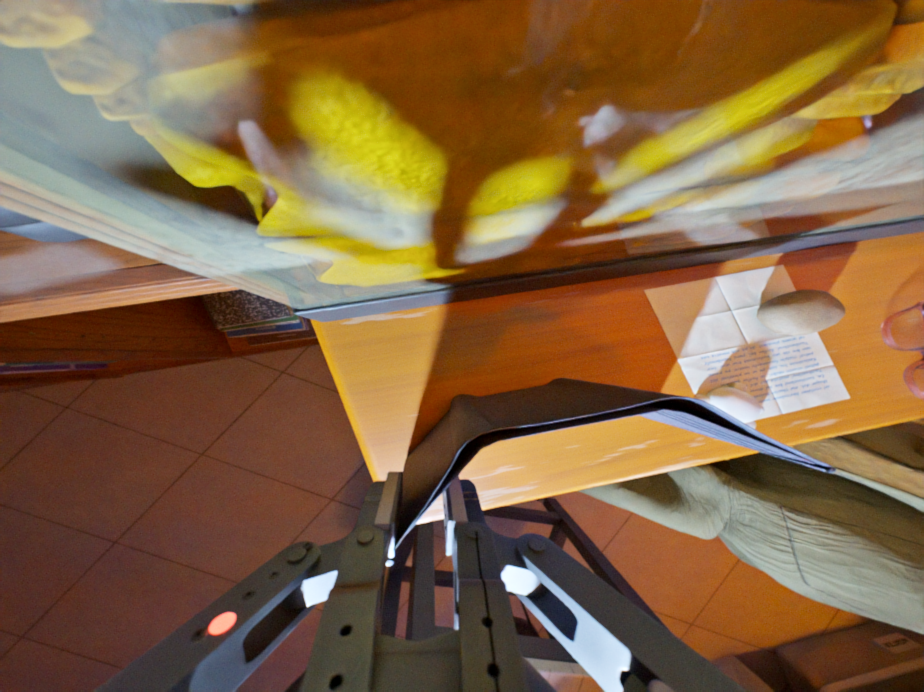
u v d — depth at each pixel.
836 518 0.319
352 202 0.090
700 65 0.060
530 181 0.094
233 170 0.070
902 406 0.244
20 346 0.415
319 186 0.080
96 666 0.854
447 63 0.051
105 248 0.217
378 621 0.072
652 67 0.058
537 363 0.225
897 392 0.245
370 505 0.114
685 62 0.058
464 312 0.223
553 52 0.052
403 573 0.735
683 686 0.057
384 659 0.061
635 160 0.092
